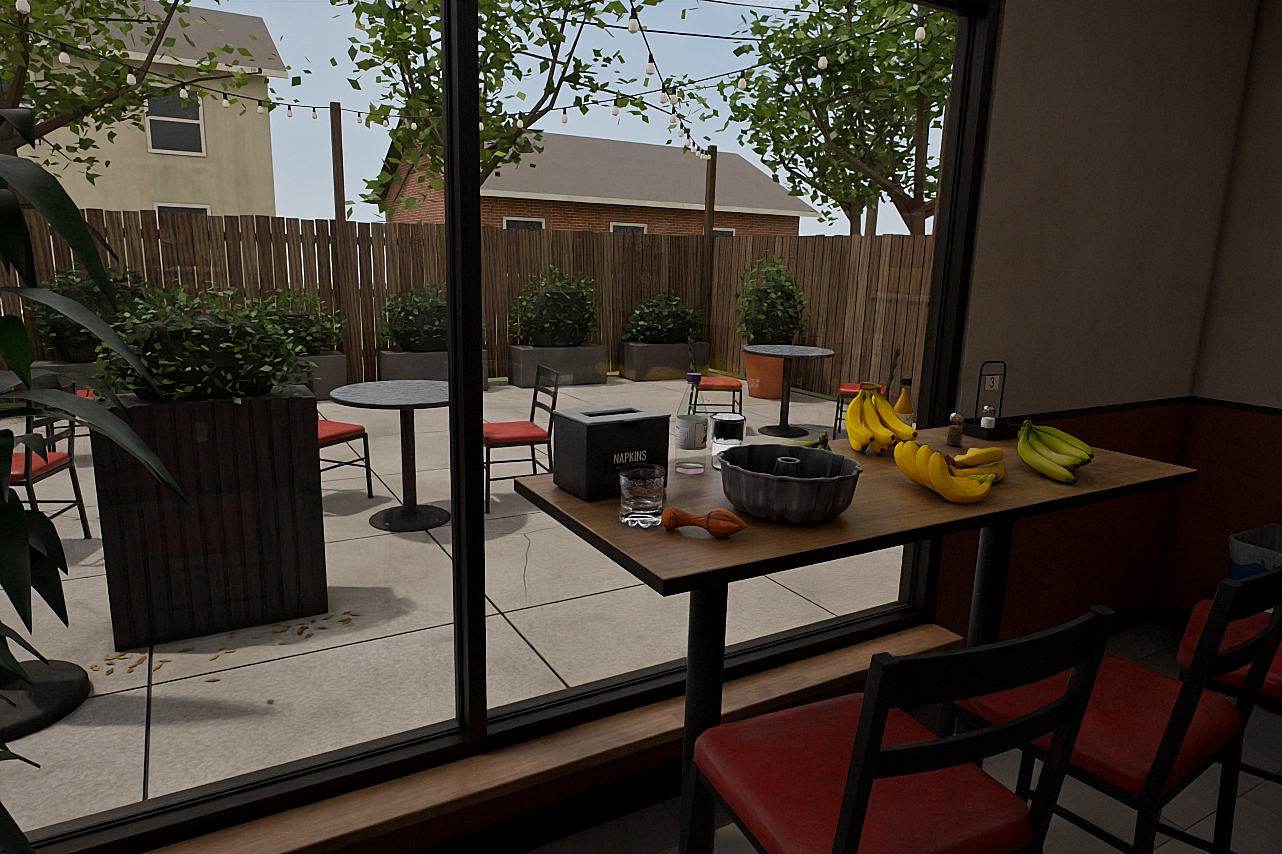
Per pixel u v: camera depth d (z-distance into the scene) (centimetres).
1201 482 331.2
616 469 153.3
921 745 92.9
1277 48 297.2
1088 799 232.8
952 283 252.7
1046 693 142.6
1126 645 329.1
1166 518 341.5
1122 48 265.3
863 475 176.7
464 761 193.2
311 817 172.7
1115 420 306.8
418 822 176.5
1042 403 281.4
